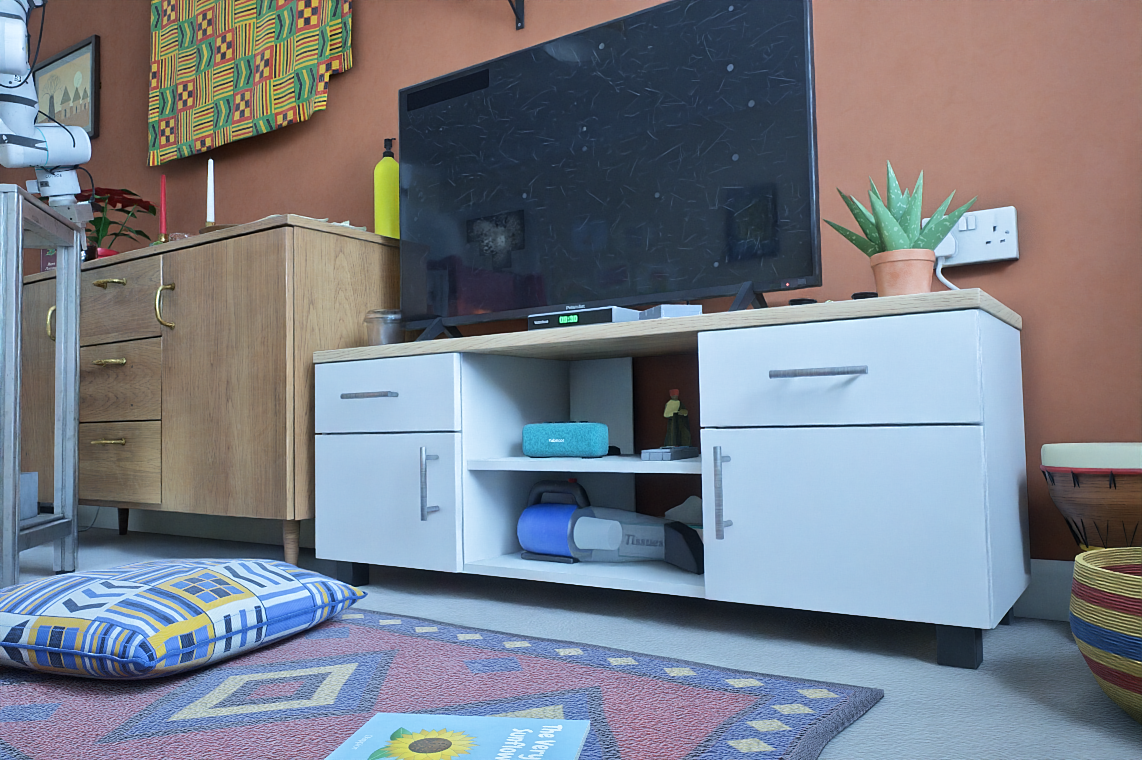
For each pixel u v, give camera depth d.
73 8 3.362
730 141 1.535
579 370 1.934
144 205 2.906
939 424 1.177
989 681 1.097
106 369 2.285
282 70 2.488
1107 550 1.047
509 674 1.149
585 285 1.699
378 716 0.961
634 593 1.709
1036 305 1.459
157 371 2.149
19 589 1.220
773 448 1.277
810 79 1.458
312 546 2.451
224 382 1.991
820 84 1.681
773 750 0.854
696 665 1.158
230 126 2.612
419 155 1.965
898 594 1.171
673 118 1.601
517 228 1.799
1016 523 1.325
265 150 2.655
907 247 1.274
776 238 1.481
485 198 1.851
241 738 0.929
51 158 2.293
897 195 1.284
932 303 1.158
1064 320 1.435
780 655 1.237
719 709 0.991
